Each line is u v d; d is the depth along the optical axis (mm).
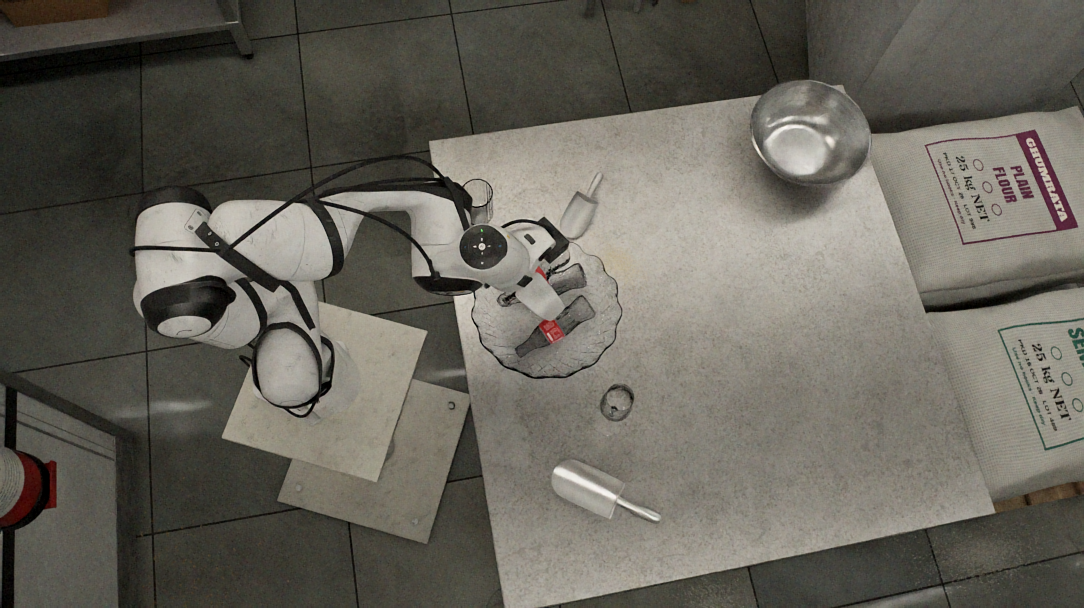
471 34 2954
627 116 1868
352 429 1723
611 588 1518
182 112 2797
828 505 1586
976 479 1615
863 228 1795
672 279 1735
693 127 1865
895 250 1780
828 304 1730
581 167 1818
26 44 2634
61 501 1946
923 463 1622
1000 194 2020
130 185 2695
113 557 2166
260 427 1716
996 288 2117
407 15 2972
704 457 1609
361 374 1764
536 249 1376
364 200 1216
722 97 2906
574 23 2989
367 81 2869
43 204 2659
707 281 1737
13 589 1681
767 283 1741
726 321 1708
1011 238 1983
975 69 2349
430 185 1297
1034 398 1840
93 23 2671
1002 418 1834
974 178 2032
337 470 1693
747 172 1831
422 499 2378
